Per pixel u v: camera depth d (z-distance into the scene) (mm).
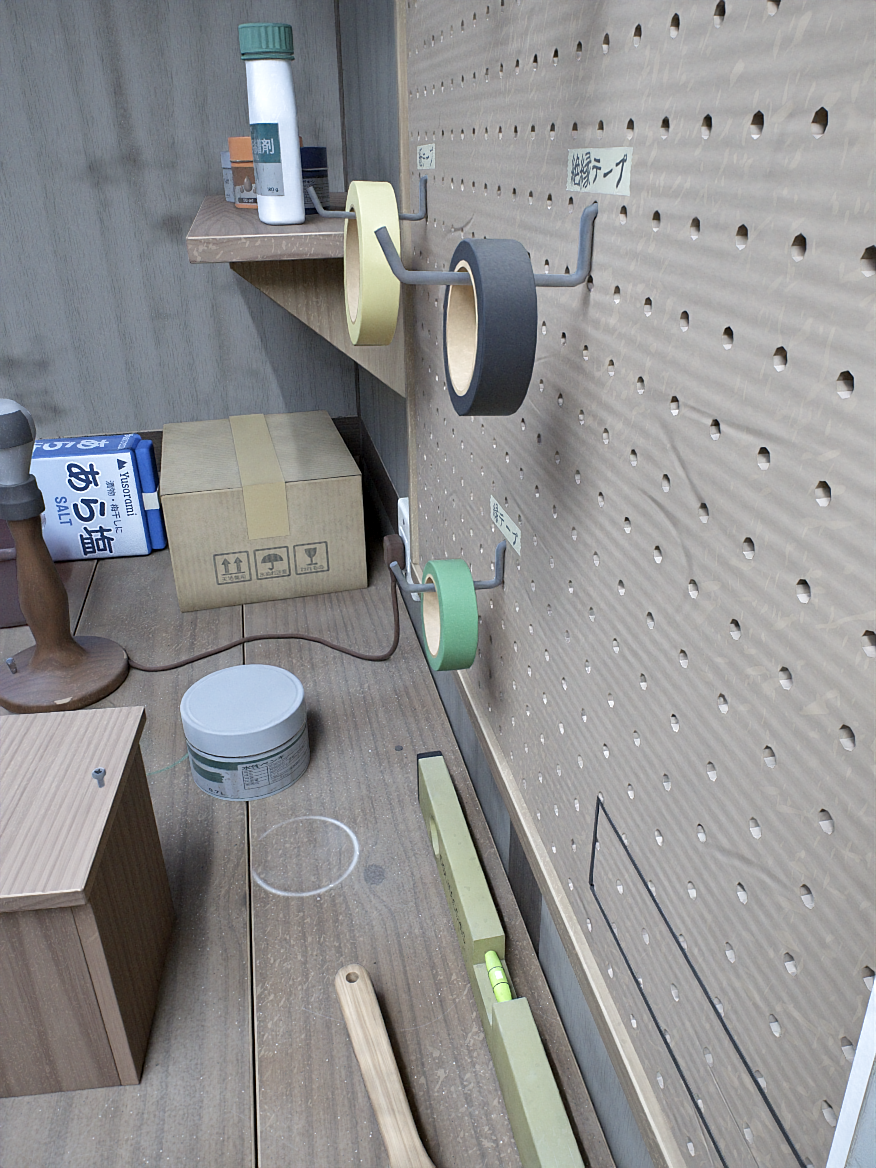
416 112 577
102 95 1134
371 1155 501
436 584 464
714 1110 287
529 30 350
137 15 1104
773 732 227
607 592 332
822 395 193
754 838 242
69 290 1227
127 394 1306
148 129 1161
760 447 219
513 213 396
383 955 624
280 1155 502
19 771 531
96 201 1186
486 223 441
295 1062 553
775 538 217
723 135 221
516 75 372
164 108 1154
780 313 205
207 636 1031
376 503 1310
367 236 532
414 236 628
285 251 693
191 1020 580
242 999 594
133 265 1230
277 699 782
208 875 695
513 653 478
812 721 210
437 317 580
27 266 1203
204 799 775
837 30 176
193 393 1325
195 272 1251
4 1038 510
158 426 1337
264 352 1320
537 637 430
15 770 532
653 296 268
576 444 348
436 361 598
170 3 1105
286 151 724
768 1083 249
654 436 278
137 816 572
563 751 407
